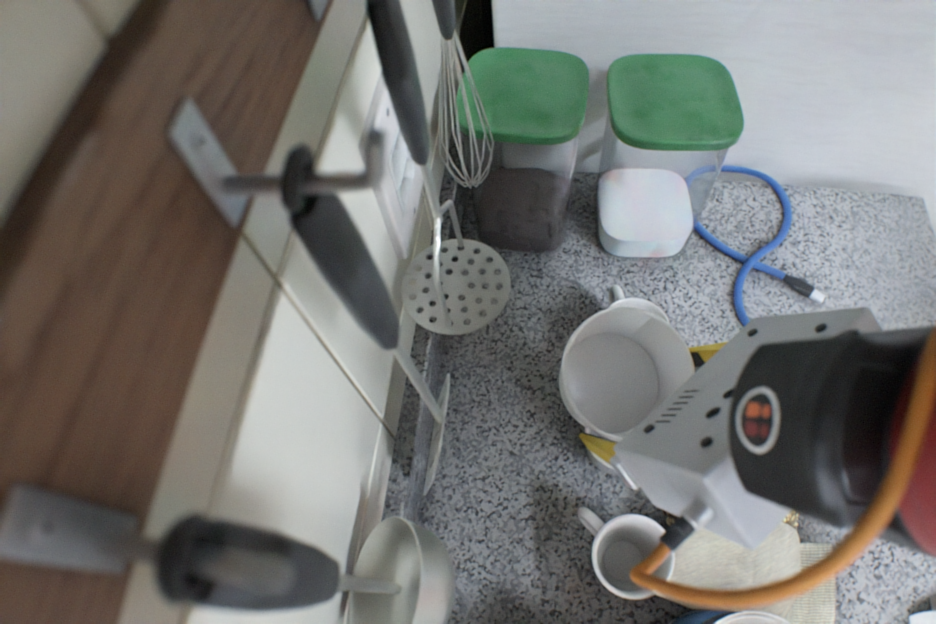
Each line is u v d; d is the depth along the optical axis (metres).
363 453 0.378
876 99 0.534
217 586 0.124
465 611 0.461
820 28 0.478
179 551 0.112
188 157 0.151
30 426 0.107
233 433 0.213
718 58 0.526
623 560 0.463
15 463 0.104
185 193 0.155
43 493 0.109
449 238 0.555
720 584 0.433
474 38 0.721
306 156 0.159
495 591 0.466
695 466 0.245
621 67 0.482
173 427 0.156
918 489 0.157
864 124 0.565
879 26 0.464
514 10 0.512
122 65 0.128
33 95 0.113
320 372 0.295
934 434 0.152
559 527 0.485
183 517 0.118
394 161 0.393
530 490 0.502
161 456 0.151
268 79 0.194
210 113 0.162
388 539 0.361
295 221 0.168
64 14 0.118
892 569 0.441
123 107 0.127
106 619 0.129
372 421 0.394
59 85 0.120
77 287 0.118
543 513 0.492
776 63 0.520
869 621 0.425
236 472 0.215
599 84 0.575
